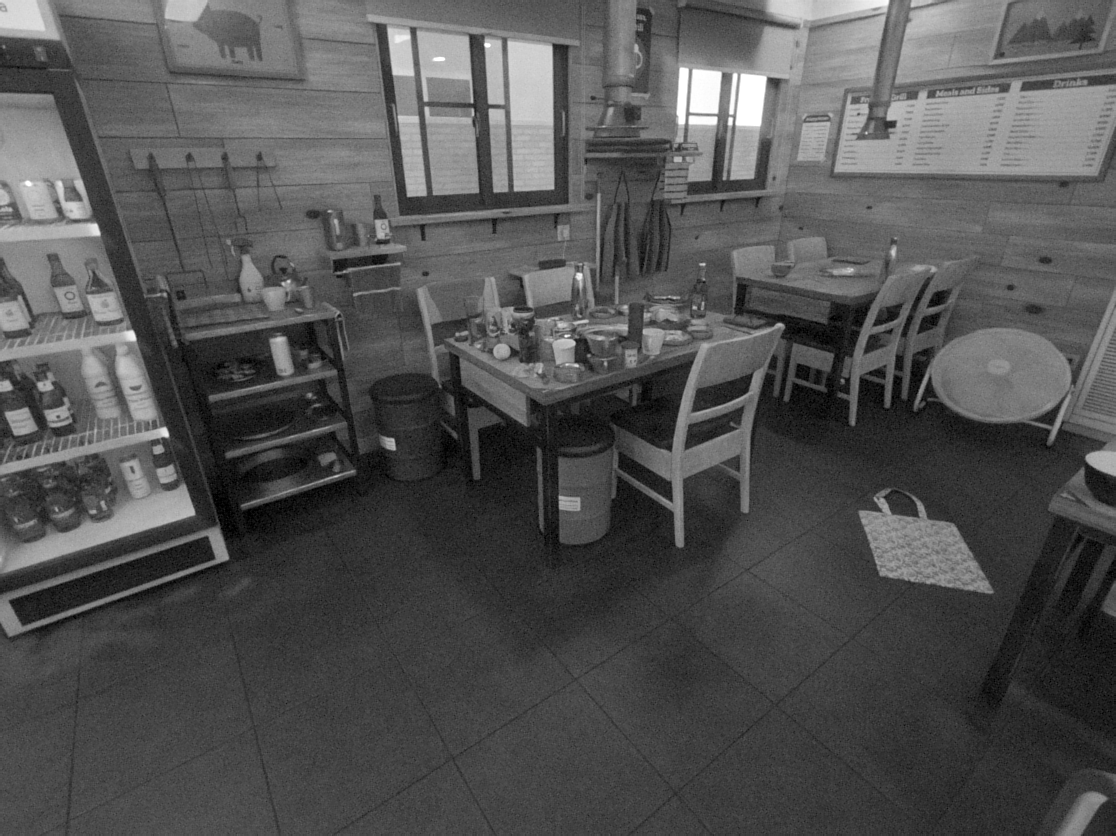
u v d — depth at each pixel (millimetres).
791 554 2148
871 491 2537
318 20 2231
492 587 2004
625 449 2334
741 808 1319
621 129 1972
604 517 2213
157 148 2058
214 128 2151
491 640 1785
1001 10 3038
